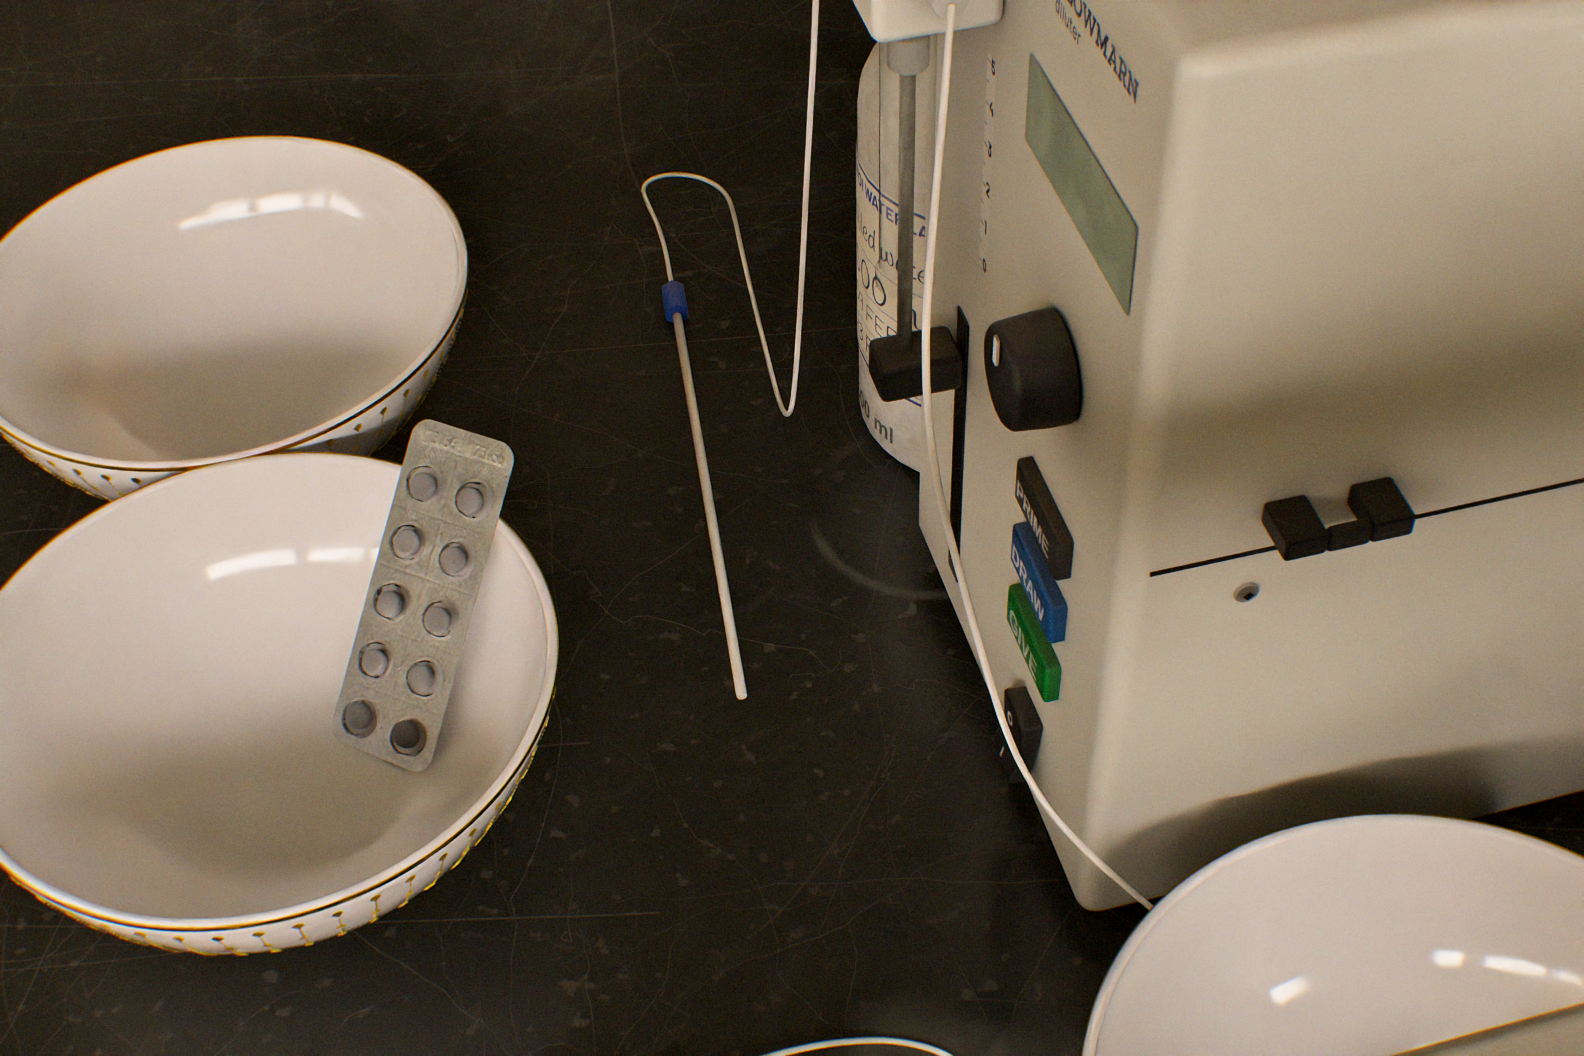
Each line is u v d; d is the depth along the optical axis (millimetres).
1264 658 490
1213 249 396
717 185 787
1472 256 415
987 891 570
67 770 573
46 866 535
